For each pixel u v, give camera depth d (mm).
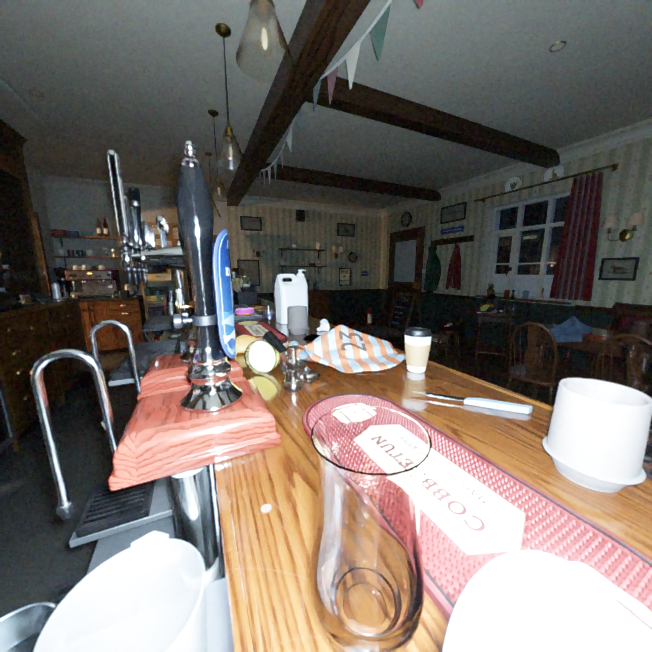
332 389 590
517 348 3971
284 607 204
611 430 287
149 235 1370
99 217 4345
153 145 3071
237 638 186
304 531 265
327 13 1313
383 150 3258
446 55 1816
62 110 2378
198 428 357
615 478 291
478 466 341
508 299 3959
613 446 288
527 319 3814
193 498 412
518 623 74
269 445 390
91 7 1453
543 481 325
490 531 255
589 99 2274
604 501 295
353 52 1432
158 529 627
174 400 421
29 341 2264
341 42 1483
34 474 1770
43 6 1438
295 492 313
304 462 363
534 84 2097
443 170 3909
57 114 2436
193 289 382
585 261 3109
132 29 1595
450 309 4977
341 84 2028
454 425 447
